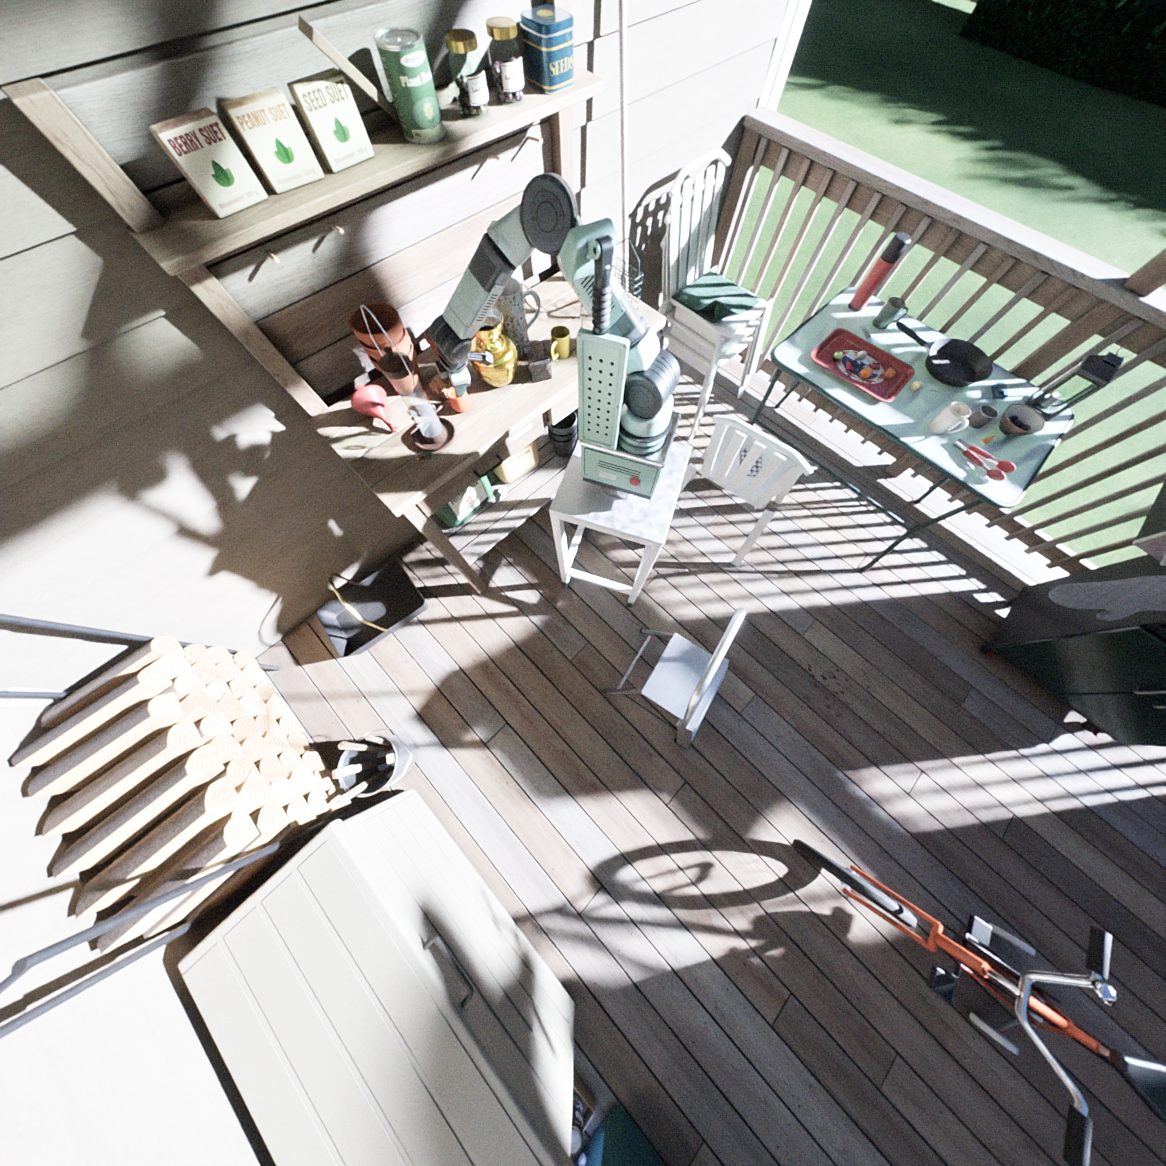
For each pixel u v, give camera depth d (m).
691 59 1.268
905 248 1.540
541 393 1.181
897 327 1.521
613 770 1.614
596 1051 1.300
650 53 1.165
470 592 1.880
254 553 1.371
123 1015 0.839
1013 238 1.324
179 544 1.168
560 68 0.896
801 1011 1.353
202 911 1.050
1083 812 1.610
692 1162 1.214
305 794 1.273
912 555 2.029
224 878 1.044
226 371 0.956
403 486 1.044
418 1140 0.834
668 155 1.474
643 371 0.789
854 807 1.591
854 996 1.372
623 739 1.659
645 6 1.065
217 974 0.923
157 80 0.619
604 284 0.595
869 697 1.755
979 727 1.722
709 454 1.500
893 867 1.518
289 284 0.911
